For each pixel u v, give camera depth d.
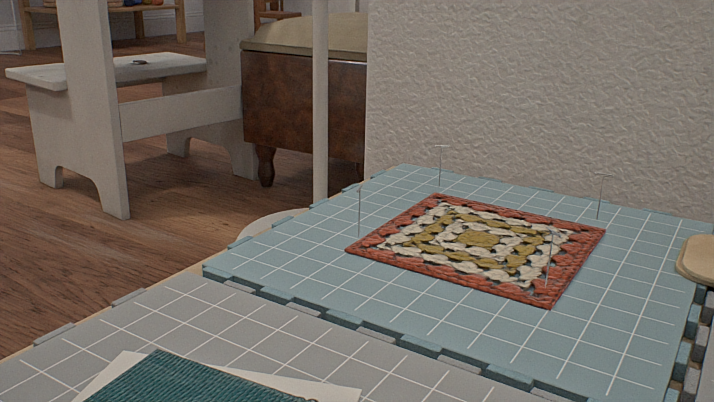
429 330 0.371
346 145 1.264
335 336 0.363
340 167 1.585
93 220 1.235
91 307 0.930
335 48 1.221
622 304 0.404
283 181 1.476
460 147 0.743
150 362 0.331
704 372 0.338
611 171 0.660
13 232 1.174
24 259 1.071
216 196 1.374
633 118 0.634
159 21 4.141
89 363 0.334
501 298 0.408
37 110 1.354
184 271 0.460
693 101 0.602
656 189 0.641
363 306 0.395
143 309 0.386
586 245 0.482
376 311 0.390
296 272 0.436
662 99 0.615
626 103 0.634
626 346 0.360
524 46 0.671
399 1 0.732
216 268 0.440
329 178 1.503
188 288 0.412
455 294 0.412
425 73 0.740
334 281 0.425
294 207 1.322
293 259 0.455
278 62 1.285
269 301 0.398
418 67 0.742
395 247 0.471
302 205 1.334
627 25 0.613
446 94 0.733
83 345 0.349
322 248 0.473
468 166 0.744
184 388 0.312
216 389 0.311
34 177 1.465
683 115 0.610
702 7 0.577
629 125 0.638
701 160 0.612
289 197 1.377
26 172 1.498
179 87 1.569
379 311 0.390
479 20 0.689
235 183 1.456
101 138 1.208
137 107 1.204
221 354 0.344
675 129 0.617
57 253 1.095
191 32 4.375
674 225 0.530
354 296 0.407
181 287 0.413
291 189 1.426
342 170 1.563
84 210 1.282
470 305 0.399
